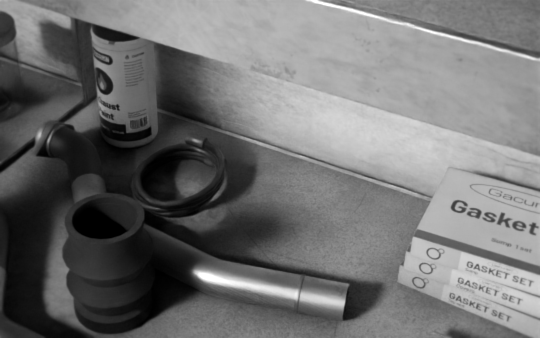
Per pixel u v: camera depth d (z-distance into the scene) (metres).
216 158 1.002
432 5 0.400
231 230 0.948
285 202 0.987
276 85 1.036
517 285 0.821
